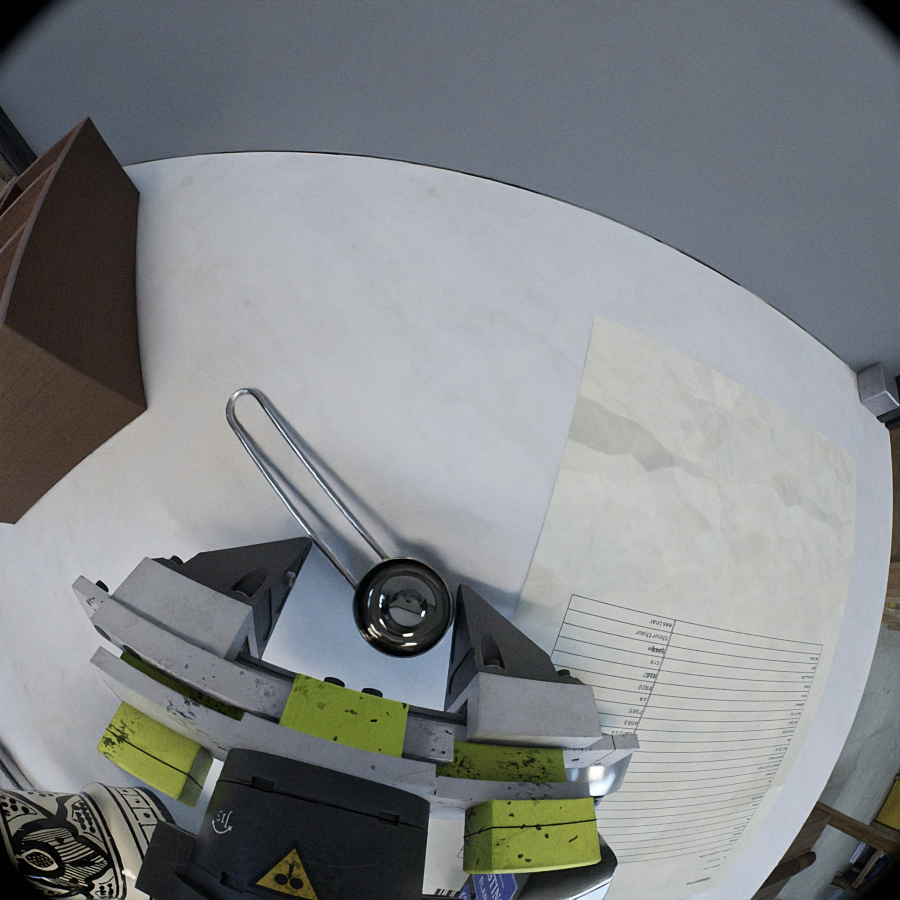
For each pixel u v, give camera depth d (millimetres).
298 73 171
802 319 230
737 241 205
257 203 235
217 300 210
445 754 74
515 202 242
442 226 231
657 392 207
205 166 252
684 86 120
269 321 207
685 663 168
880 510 199
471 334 210
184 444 186
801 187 133
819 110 79
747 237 196
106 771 121
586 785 72
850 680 160
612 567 181
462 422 197
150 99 174
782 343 229
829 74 53
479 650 116
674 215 214
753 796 138
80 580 77
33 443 130
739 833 128
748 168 147
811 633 172
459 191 242
